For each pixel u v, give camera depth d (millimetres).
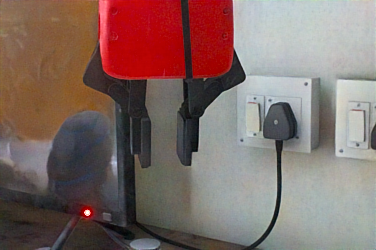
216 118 884
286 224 846
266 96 798
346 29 761
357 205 785
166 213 960
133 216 788
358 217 786
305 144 777
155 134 950
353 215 790
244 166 870
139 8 430
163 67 449
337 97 745
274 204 852
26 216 1015
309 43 790
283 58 813
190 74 455
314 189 815
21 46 835
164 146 944
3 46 856
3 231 943
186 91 490
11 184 888
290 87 778
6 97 867
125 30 434
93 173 794
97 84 459
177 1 433
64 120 810
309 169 815
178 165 934
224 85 479
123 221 778
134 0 428
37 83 828
